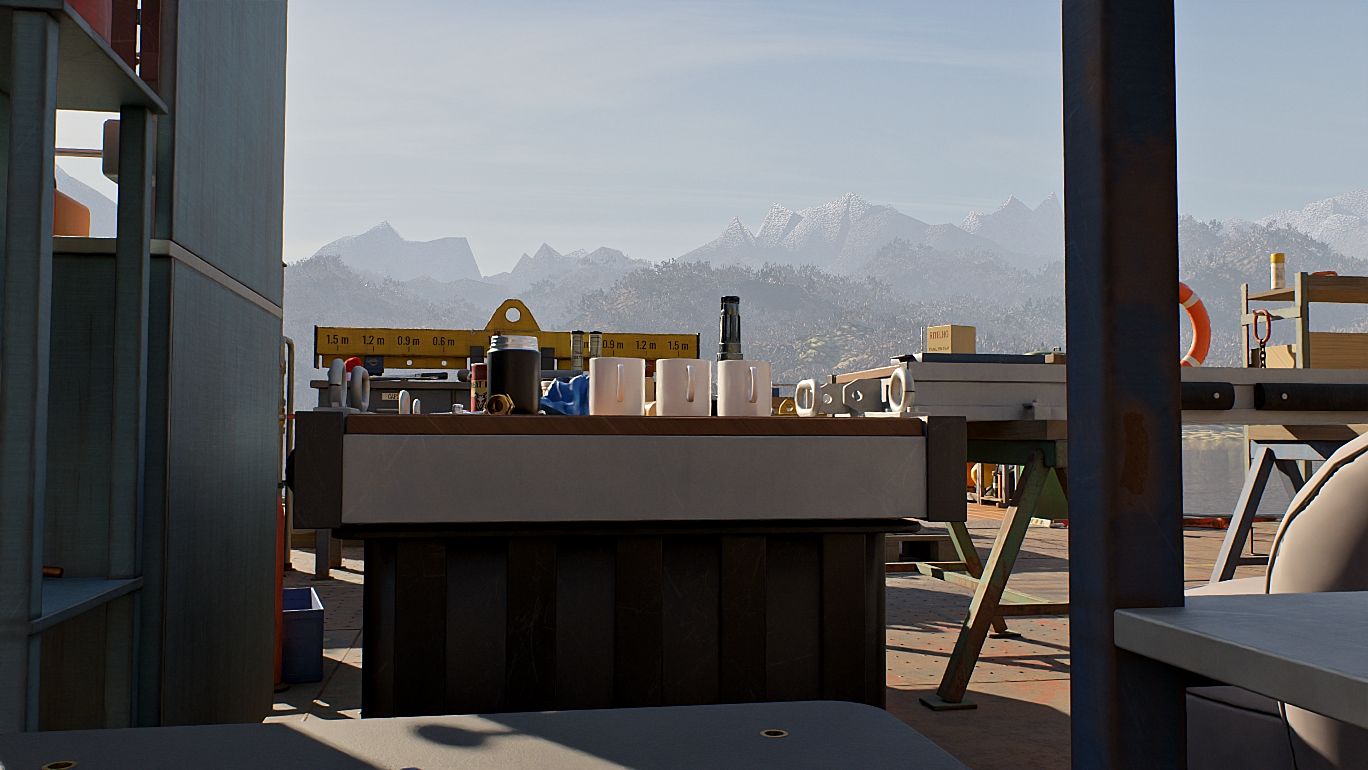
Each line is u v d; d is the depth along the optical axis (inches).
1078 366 21.57
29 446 39.11
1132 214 20.80
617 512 51.15
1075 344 21.69
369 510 49.21
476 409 75.47
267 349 77.34
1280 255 215.18
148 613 52.89
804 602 55.61
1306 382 105.48
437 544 52.34
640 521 55.28
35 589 39.39
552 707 52.95
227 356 65.48
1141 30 21.01
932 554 194.86
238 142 67.69
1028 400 100.65
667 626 54.33
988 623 94.14
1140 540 20.54
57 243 52.54
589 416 51.59
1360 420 106.33
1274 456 133.24
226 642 66.07
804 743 25.54
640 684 53.74
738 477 52.24
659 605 54.07
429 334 191.19
